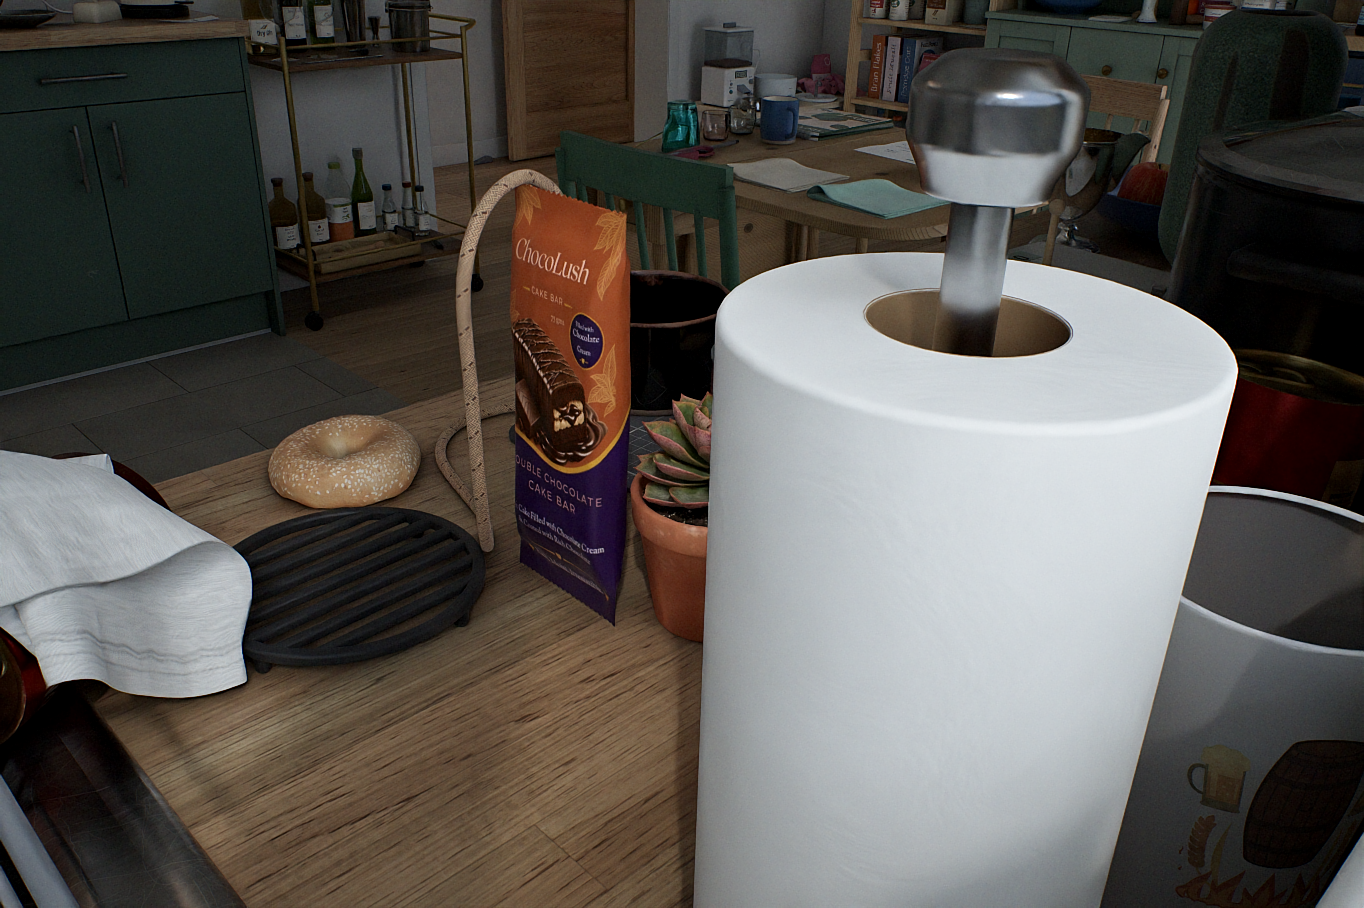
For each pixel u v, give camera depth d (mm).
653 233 2256
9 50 2640
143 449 2705
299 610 538
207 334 3313
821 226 1894
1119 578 195
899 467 186
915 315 242
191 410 2914
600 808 425
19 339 2898
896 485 187
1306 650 275
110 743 445
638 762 448
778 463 201
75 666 405
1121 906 351
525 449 531
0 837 247
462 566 554
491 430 724
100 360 3122
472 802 426
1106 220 1254
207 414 2894
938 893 223
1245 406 518
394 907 381
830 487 194
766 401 200
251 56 3331
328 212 3704
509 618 535
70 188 2865
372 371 3180
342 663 487
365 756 448
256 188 3205
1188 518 202
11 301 2856
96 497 458
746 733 233
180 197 3065
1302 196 594
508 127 5672
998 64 192
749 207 2000
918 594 194
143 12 2973
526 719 470
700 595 504
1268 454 515
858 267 254
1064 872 228
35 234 2843
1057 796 216
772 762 228
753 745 232
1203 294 664
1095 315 227
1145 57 3814
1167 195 1020
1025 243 1160
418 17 3455
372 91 3796
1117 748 220
